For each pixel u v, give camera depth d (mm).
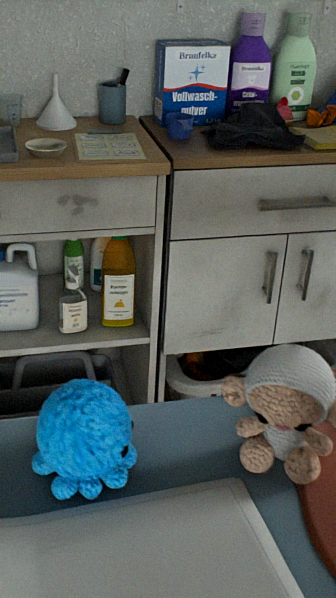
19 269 1604
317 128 1692
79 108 1751
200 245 1580
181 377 1787
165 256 1602
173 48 1605
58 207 1453
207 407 658
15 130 1622
